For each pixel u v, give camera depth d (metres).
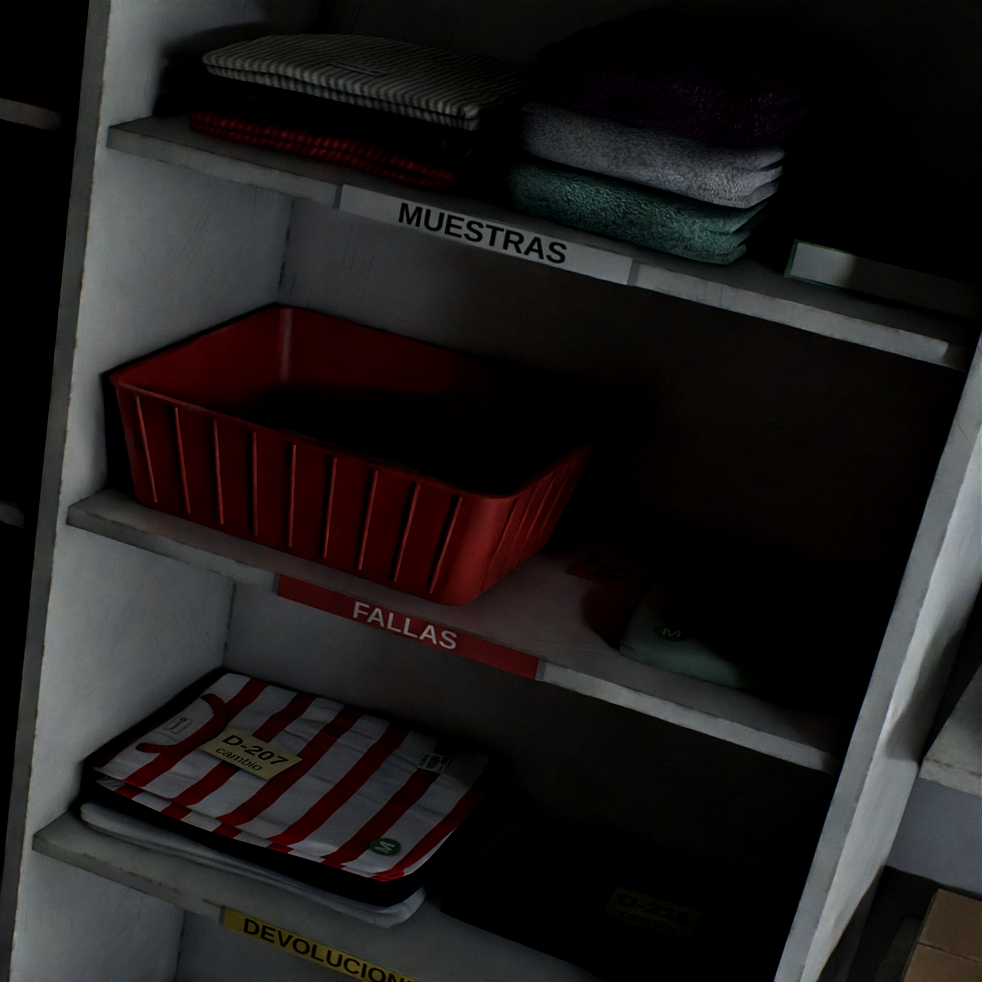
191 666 1.967
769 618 1.616
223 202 1.702
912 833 1.805
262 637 1.997
